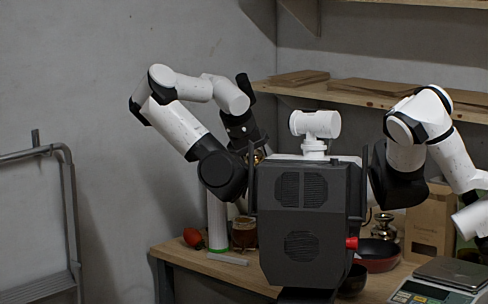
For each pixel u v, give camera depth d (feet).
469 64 8.864
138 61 9.138
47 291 8.553
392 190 6.522
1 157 7.945
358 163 6.696
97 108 8.867
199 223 10.269
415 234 8.888
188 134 6.961
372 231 9.452
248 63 10.358
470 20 8.735
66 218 8.845
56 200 8.712
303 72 10.050
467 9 8.729
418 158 6.316
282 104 10.802
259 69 10.517
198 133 6.973
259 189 6.390
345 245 6.425
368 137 9.996
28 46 8.131
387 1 8.430
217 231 9.320
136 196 9.478
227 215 9.383
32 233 8.573
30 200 8.483
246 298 11.153
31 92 8.255
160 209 9.773
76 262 8.775
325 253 6.436
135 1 8.952
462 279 7.738
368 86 9.068
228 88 7.704
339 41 9.965
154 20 9.187
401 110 5.844
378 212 10.103
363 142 10.063
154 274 9.894
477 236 6.080
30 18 8.085
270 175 6.358
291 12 9.728
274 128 10.921
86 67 8.668
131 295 9.698
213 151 6.793
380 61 9.634
